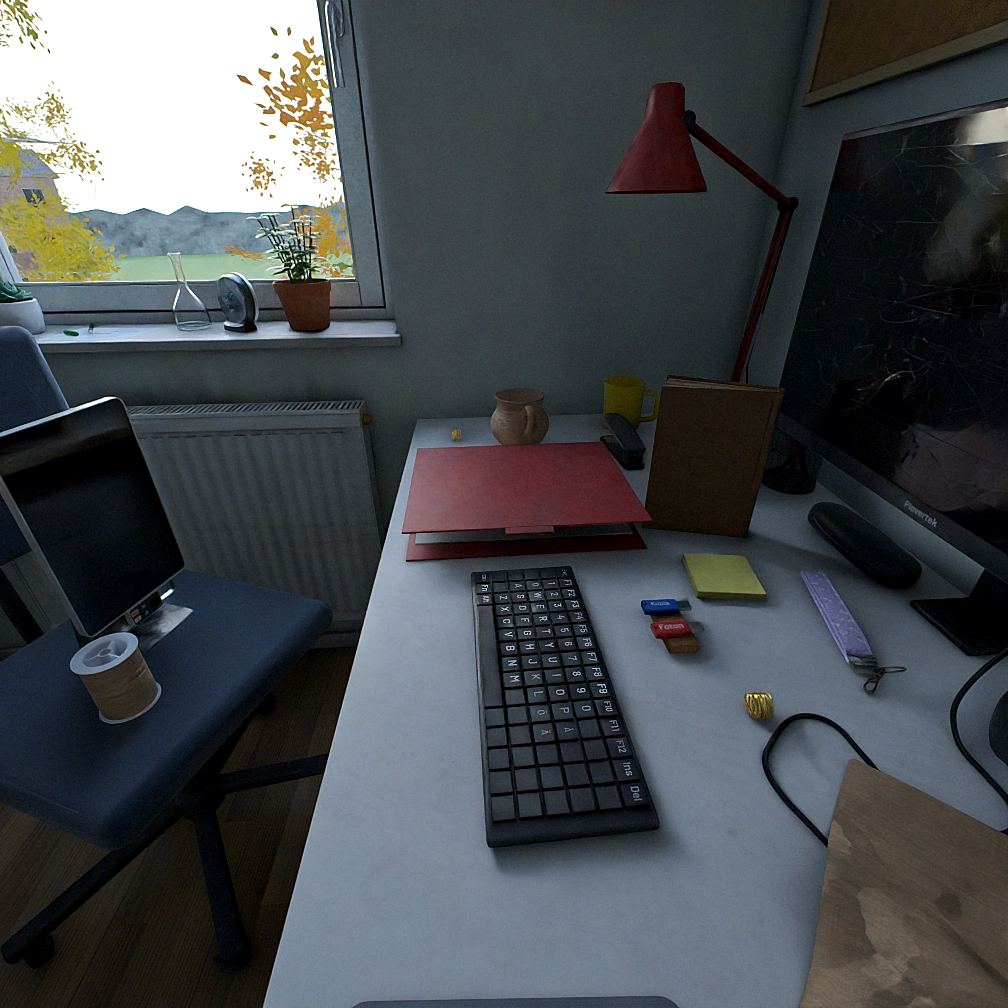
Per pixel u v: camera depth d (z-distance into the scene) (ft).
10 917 2.998
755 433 2.060
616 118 3.023
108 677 2.219
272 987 0.964
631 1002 0.933
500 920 1.054
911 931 0.935
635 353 3.711
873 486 1.716
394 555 2.193
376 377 3.676
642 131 2.348
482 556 2.171
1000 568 1.304
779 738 1.416
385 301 4.055
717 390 2.009
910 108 2.224
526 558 2.168
